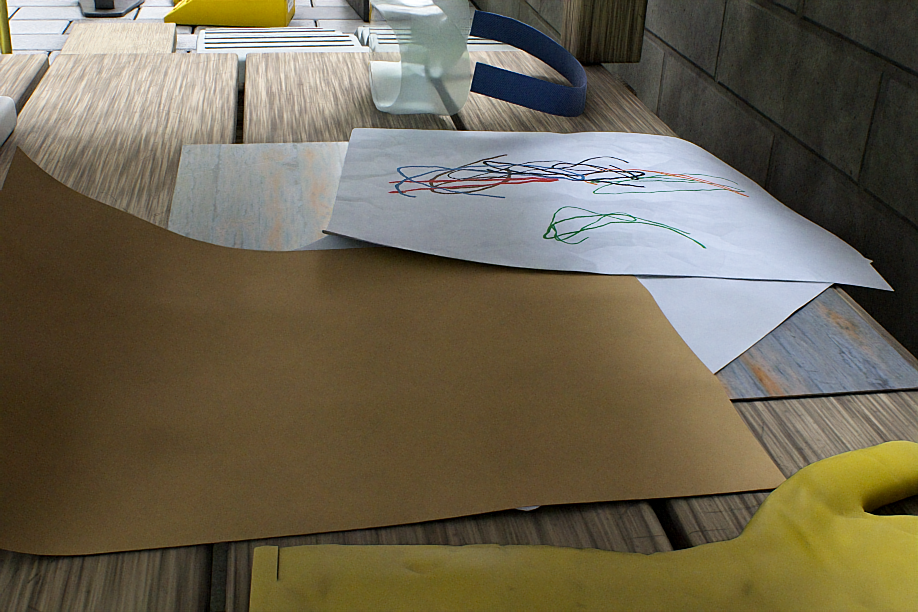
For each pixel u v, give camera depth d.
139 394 0.392
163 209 0.567
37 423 0.360
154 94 0.750
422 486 0.359
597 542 0.339
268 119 0.709
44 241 0.439
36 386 0.370
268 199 0.581
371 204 0.577
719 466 0.376
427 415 0.394
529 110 0.748
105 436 0.368
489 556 0.309
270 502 0.350
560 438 0.386
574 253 0.526
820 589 0.300
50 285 0.422
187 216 0.556
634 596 0.297
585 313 0.471
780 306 0.484
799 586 0.301
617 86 0.810
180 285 0.466
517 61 0.865
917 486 0.358
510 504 0.350
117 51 1.466
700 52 0.940
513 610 0.288
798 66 0.766
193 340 0.433
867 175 0.683
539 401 0.403
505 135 0.690
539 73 0.835
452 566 0.305
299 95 0.760
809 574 0.306
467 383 0.413
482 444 0.381
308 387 0.409
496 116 0.733
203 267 0.487
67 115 0.702
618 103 0.770
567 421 0.395
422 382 0.414
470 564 0.305
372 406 0.397
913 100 0.630
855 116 0.694
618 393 0.410
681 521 0.352
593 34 0.849
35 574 0.317
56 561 0.323
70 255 0.445
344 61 0.847
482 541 0.338
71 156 0.634
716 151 0.915
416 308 0.466
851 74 0.696
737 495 0.363
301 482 0.360
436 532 0.341
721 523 0.350
